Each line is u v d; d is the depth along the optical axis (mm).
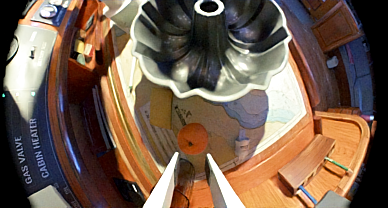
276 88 187
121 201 259
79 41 278
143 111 237
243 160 181
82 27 336
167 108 210
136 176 216
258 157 192
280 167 179
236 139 188
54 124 58
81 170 68
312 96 151
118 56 255
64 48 82
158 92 215
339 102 586
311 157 108
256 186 191
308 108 166
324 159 79
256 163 193
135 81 242
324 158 75
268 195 141
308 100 166
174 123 224
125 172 252
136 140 241
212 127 211
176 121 223
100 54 261
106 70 263
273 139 187
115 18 190
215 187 62
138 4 193
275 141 186
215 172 71
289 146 177
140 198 231
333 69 617
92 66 282
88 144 272
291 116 178
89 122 249
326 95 710
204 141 172
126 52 250
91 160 252
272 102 189
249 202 157
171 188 65
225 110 207
